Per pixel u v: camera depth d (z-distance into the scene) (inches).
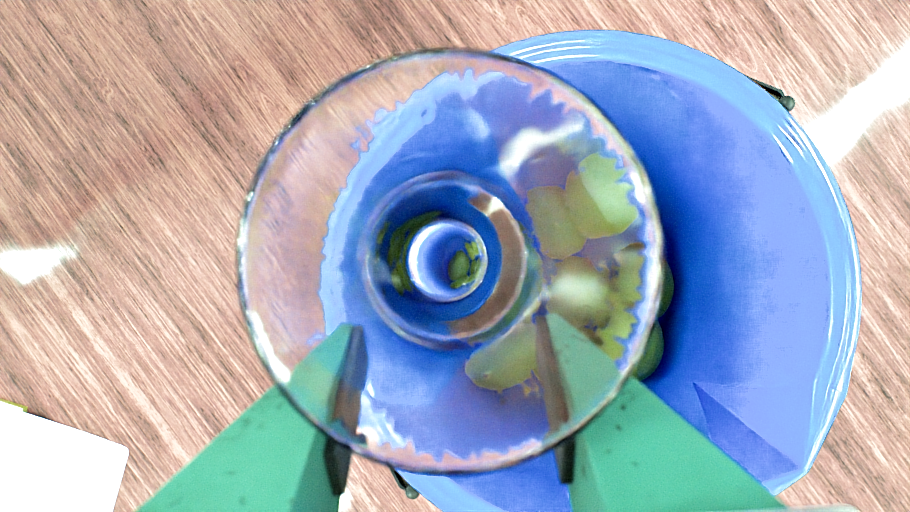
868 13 21.46
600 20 22.16
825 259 11.96
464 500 12.50
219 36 23.21
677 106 13.48
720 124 13.01
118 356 23.92
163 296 23.70
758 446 13.26
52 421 24.07
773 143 11.93
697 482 2.96
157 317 23.75
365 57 22.83
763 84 12.53
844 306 11.80
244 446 3.35
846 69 21.58
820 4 21.58
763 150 12.44
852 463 22.00
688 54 11.76
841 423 21.98
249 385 23.56
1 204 24.09
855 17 21.50
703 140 14.32
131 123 23.58
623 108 14.96
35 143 23.90
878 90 21.52
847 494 22.04
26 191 23.99
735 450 13.37
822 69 21.64
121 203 23.71
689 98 12.78
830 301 11.92
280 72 23.08
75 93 23.71
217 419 23.70
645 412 3.48
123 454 24.01
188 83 23.36
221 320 23.56
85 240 23.87
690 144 15.06
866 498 22.00
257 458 3.25
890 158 21.57
